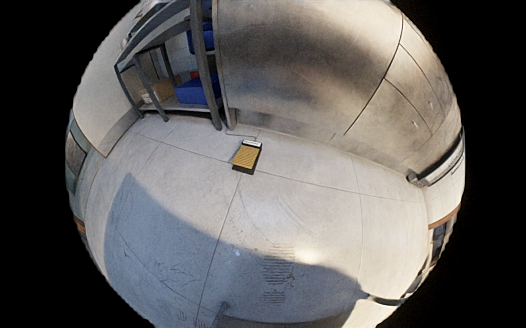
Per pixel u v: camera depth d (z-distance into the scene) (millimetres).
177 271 169
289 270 226
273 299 160
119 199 230
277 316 111
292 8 98
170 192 329
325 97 291
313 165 466
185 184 360
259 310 129
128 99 430
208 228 284
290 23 138
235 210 332
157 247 196
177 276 156
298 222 323
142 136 491
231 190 372
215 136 521
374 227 289
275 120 504
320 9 80
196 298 122
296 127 506
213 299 137
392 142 297
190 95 455
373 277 142
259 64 257
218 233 281
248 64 261
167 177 363
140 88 513
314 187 403
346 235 287
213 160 437
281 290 182
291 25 142
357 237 276
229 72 291
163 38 178
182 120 595
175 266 178
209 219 302
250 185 390
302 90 297
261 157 468
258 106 392
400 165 426
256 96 357
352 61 167
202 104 497
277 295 170
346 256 237
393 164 452
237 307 131
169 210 289
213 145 485
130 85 385
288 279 207
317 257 249
